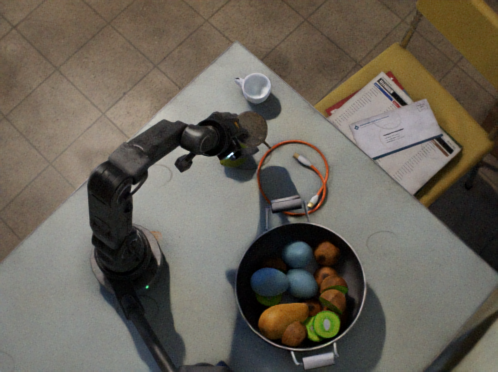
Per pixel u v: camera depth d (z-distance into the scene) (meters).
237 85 1.958
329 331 1.717
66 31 2.833
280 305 1.719
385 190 1.886
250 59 1.978
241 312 1.714
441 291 1.819
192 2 2.869
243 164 1.901
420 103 2.237
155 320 1.795
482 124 2.617
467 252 1.846
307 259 1.765
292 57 2.809
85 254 1.836
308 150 1.912
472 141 2.233
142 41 2.823
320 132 1.926
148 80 2.780
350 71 2.797
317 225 1.769
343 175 1.896
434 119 2.224
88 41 2.822
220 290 1.816
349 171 1.899
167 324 1.793
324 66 2.801
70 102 2.755
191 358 1.772
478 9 1.947
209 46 2.819
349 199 1.879
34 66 2.793
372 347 1.782
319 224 1.862
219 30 2.837
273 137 1.921
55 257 1.833
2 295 1.806
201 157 1.905
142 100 2.758
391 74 2.272
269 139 1.919
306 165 1.897
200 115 1.935
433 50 2.825
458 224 2.645
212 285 1.819
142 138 1.491
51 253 1.836
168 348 1.778
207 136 1.549
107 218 1.487
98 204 1.466
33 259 1.831
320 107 2.256
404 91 2.257
